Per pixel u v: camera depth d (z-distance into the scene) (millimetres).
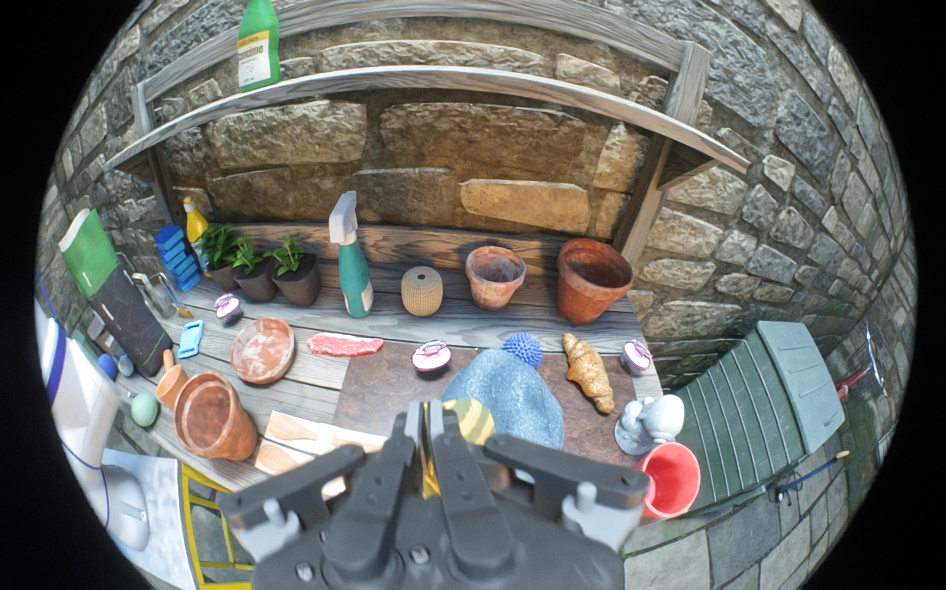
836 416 341
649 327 858
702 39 271
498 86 251
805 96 242
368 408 401
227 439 235
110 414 149
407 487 72
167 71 222
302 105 416
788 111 295
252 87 264
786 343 633
